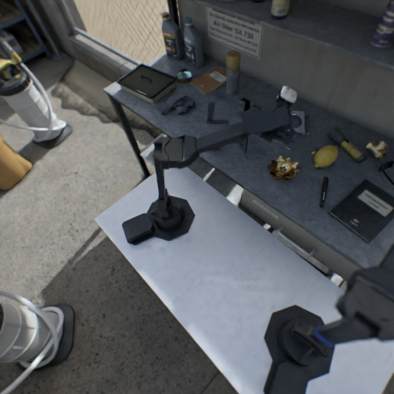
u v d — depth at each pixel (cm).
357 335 48.2
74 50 309.0
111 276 173.7
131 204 115.4
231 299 91.0
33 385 144.6
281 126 62.8
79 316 161.9
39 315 136.8
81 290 170.4
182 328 153.6
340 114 116.9
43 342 137.6
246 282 93.6
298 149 109.5
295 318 79.0
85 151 237.8
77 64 318.3
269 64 125.8
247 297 90.9
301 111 121.5
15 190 220.0
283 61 119.4
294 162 102.7
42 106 221.6
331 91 112.6
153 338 152.1
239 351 82.6
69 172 225.8
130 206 114.9
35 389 143.6
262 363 80.4
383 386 75.2
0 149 201.3
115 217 112.5
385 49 74.5
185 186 118.2
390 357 78.6
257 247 100.2
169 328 154.2
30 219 203.2
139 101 135.2
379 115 105.0
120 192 209.9
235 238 102.9
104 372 145.1
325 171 102.4
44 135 238.0
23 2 323.3
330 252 89.2
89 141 244.4
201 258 99.7
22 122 267.5
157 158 70.3
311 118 118.6
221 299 91.2
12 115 275.1
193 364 143.7
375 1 82.2
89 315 161.8
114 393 139.7
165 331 153.5
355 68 99.6
